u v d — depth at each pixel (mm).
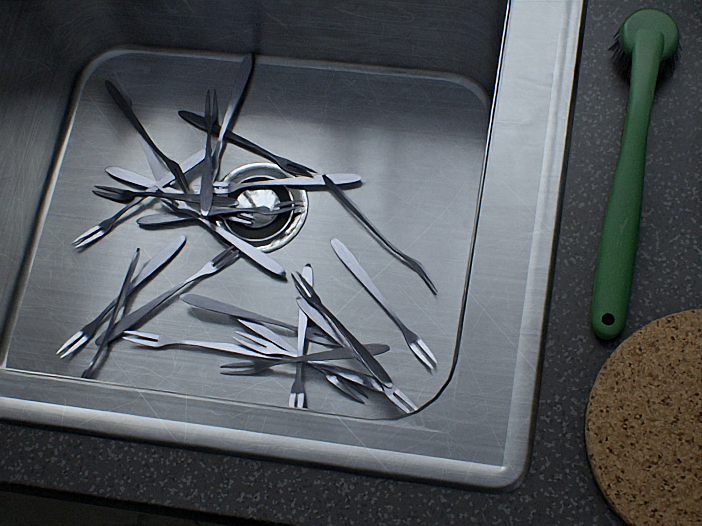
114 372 1089
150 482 852
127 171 1156
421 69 1165
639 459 810
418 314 1079
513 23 955
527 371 848
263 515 835
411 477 831
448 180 1124
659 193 891
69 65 1185
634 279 869
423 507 825
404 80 1168
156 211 1144
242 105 1177
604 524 809
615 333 845
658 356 834
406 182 1128
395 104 1159
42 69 1136
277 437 851
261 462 849
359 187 1131
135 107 1189
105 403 874
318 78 1179
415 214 1115
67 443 869
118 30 1192
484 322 867
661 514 795
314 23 1130
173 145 1169
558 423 837
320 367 1059
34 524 1273
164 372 1084
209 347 1081
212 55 1200
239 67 1182
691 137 905
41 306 1121
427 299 1083
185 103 1184
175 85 1193
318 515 831
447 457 834
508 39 950
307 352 1077
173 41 1195
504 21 1020
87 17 1169
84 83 1205
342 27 1128
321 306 1072
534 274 875
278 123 1165
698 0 947
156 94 1192
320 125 1160
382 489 833
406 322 1078
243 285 1107
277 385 1069
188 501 844
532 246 884
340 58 1172
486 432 837
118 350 1097
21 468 865
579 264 878
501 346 859
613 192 870
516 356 855
